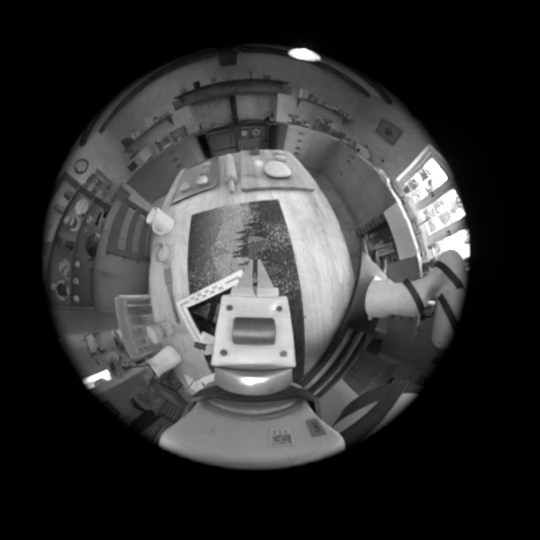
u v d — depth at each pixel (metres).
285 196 0.360
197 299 0.257
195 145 0.831
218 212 0.347
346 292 0.268
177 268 0.303
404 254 0.314
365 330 0.187
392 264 0.511
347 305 0.256
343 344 0.215
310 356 0.219
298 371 0.202
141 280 0.917
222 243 0.317
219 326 0.078
